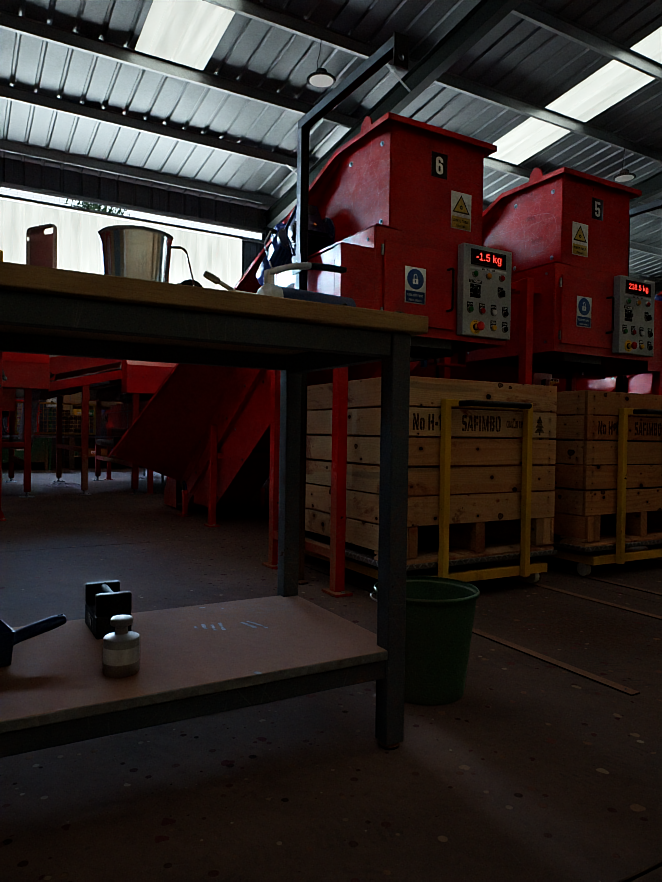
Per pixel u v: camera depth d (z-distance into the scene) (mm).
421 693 1589
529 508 2766
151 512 5266
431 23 8143
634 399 3167
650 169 12123
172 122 10001
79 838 1053
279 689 1238
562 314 3256
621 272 3582
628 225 3603
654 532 3369
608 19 8205
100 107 9553
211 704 1171
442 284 2876
